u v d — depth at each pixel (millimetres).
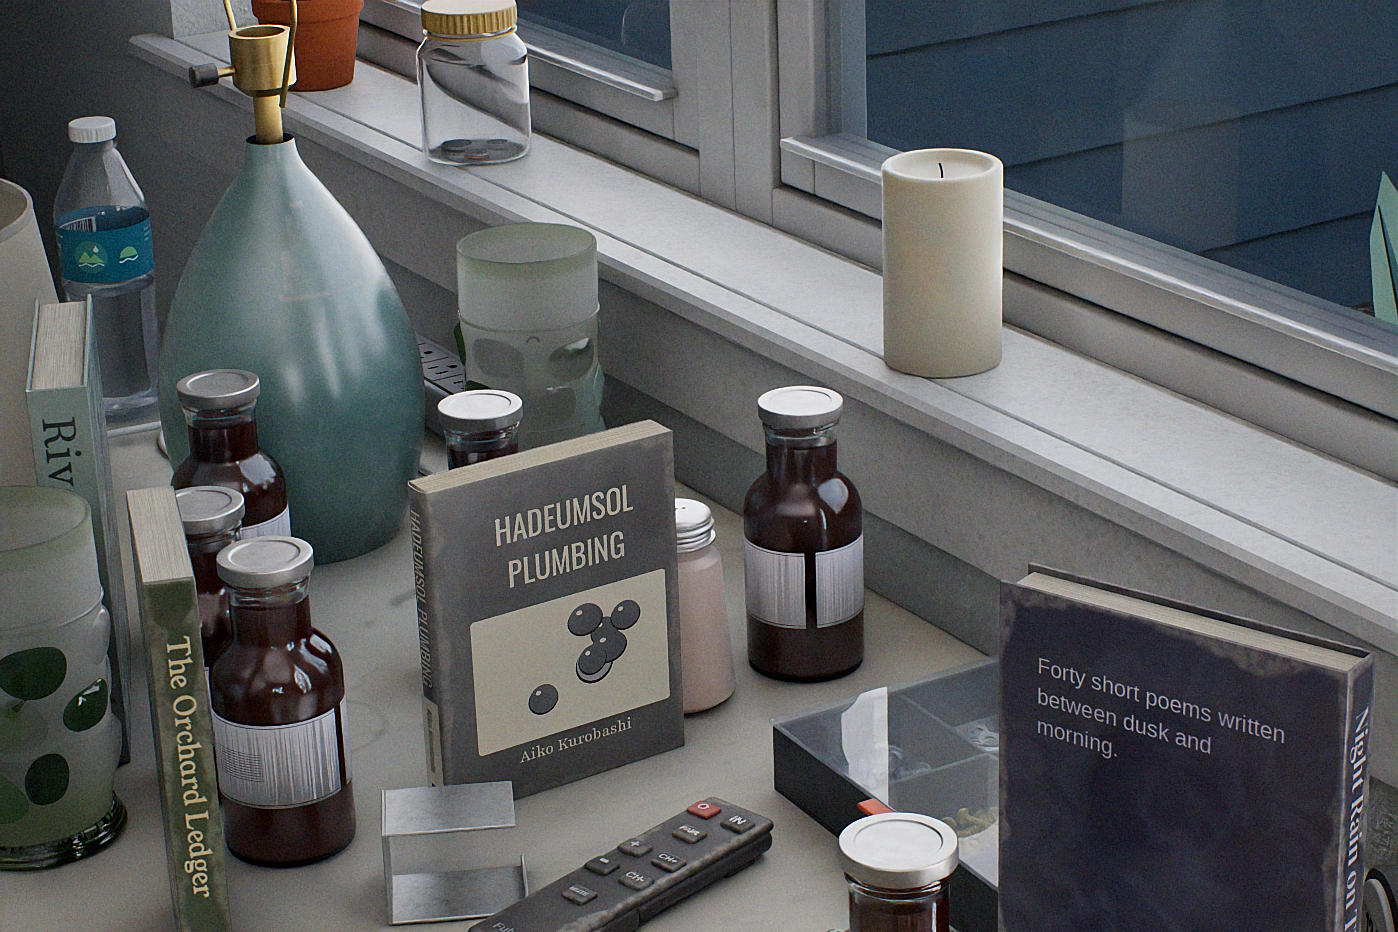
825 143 1855
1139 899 1149
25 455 1741
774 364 1751
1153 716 1117
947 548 1635
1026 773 1166
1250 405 1552
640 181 2036
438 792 1361
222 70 1675
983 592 1639
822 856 1390
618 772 1479
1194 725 1106
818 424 1524
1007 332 1705
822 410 1525
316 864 1400
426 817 1339
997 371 1642
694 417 1849
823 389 1555
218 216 1705
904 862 1076
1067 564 1540
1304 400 1515
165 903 1370
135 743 1529
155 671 1210
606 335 1926
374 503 1734
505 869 1384
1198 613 1114
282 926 1346
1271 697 1079
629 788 1462
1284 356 1529
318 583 1718
